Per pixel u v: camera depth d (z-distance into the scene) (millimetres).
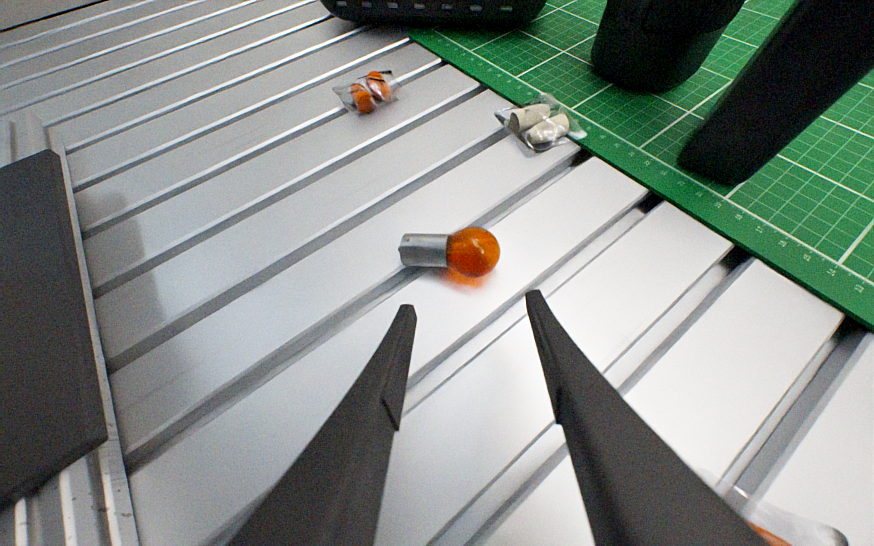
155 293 145
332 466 53
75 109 228
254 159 189
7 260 126
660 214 151
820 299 126
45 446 91
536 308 85
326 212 164
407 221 158
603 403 55
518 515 97
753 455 111
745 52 210
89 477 101
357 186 172
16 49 283
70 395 98
